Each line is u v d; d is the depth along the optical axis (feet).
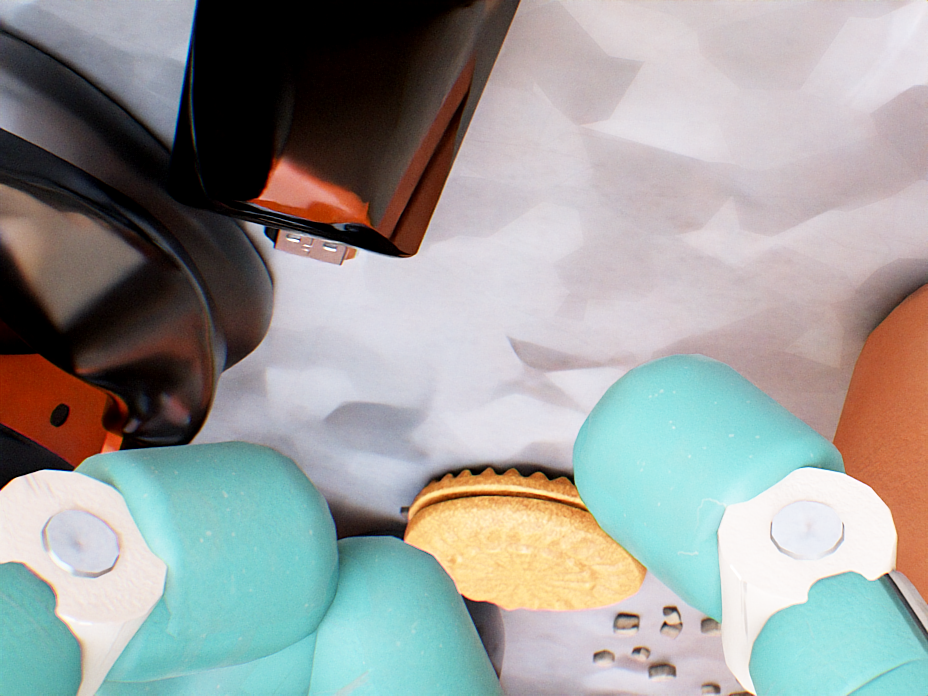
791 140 0.816
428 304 0.980
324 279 0.969
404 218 0.836
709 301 0.944
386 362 1.043
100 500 0.536
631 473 0.605
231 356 0.978
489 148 0.848
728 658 0.600
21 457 0.778
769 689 0.557
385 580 0.599
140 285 0.858
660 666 1.424
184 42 0.803
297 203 0.827
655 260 0.915
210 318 0.907
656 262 0.917
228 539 0.549
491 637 1.275
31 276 0.830
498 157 0.853
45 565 0.509
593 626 1.374
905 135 0.803
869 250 0.885
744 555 0.570
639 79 0.790
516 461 1.137
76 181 0.826
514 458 1.133
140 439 0.980
